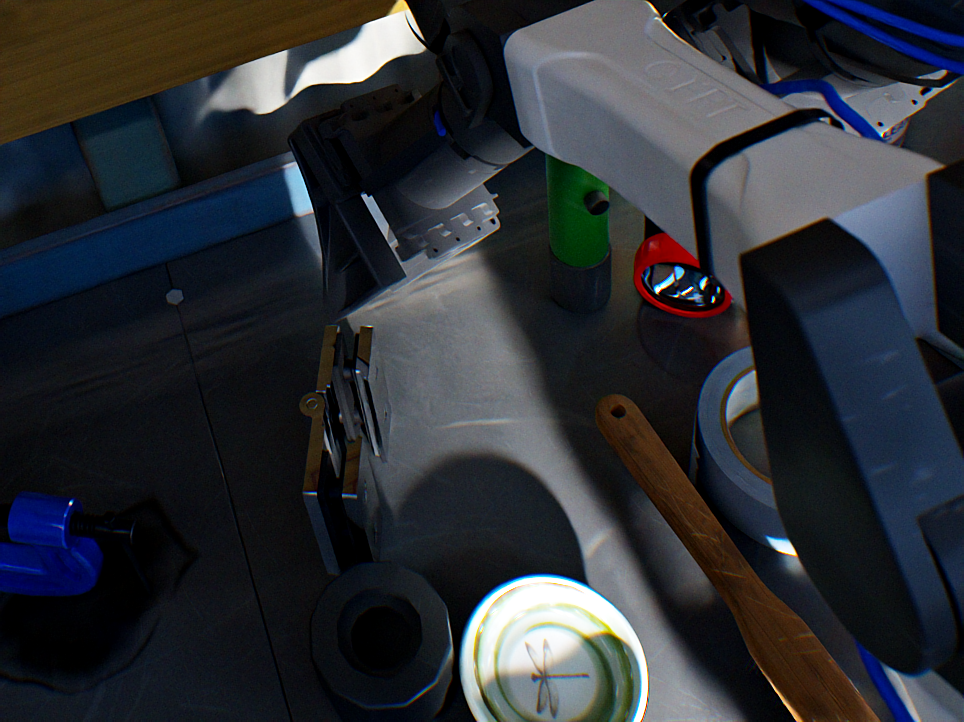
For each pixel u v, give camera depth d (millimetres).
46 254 867
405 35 953
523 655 643
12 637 710
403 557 704
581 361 779
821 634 631
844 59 495
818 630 633
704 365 761
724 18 571
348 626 649
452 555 699
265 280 878
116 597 717
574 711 618
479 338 807
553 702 623
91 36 745
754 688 618
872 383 317
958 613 315
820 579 360
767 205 357
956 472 316
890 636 330
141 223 874
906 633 320
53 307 896
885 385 317
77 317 884
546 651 642
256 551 723
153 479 772
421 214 651
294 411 791
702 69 440
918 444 316
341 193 652
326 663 629
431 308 832
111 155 856
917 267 358
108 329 871
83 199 946
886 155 362
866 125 391
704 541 641
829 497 335
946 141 859
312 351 824
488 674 637
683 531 648
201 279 890
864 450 314
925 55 454
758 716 608
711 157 385
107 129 840
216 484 762
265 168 882
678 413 740
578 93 464
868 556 325
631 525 693
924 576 312
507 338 803
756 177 370
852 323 318
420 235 642
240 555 723
